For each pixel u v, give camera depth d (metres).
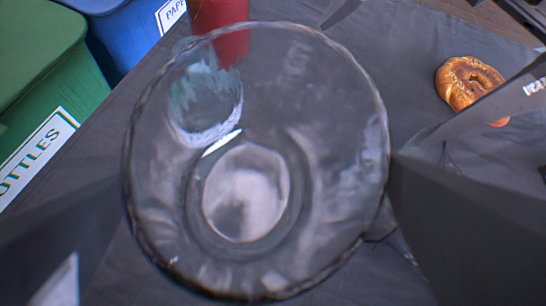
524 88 0.126
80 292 0.061
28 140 0.491
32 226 0.050
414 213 0.075
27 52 0.453
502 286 0.052
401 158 0.086
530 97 0.125
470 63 0.465
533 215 0.052
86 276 0.062
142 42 0.687
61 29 0.486
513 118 0.456
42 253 0.052
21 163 0.497
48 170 0.292
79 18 0.505
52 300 0.054
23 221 0.052
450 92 0.422
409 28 0.521
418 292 0.301
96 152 0.310
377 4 0.539
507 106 0.126
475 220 0.058
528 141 0.438
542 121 0.466
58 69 0.490
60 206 0.058
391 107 0.420
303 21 0.477
